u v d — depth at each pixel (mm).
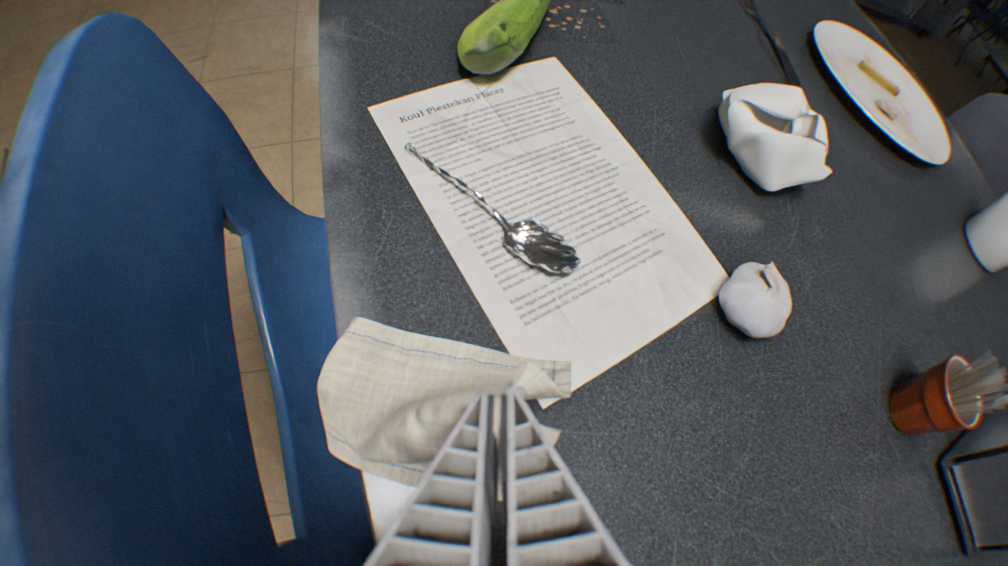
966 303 380
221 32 1313
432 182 309
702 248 329
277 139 1169
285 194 1104
